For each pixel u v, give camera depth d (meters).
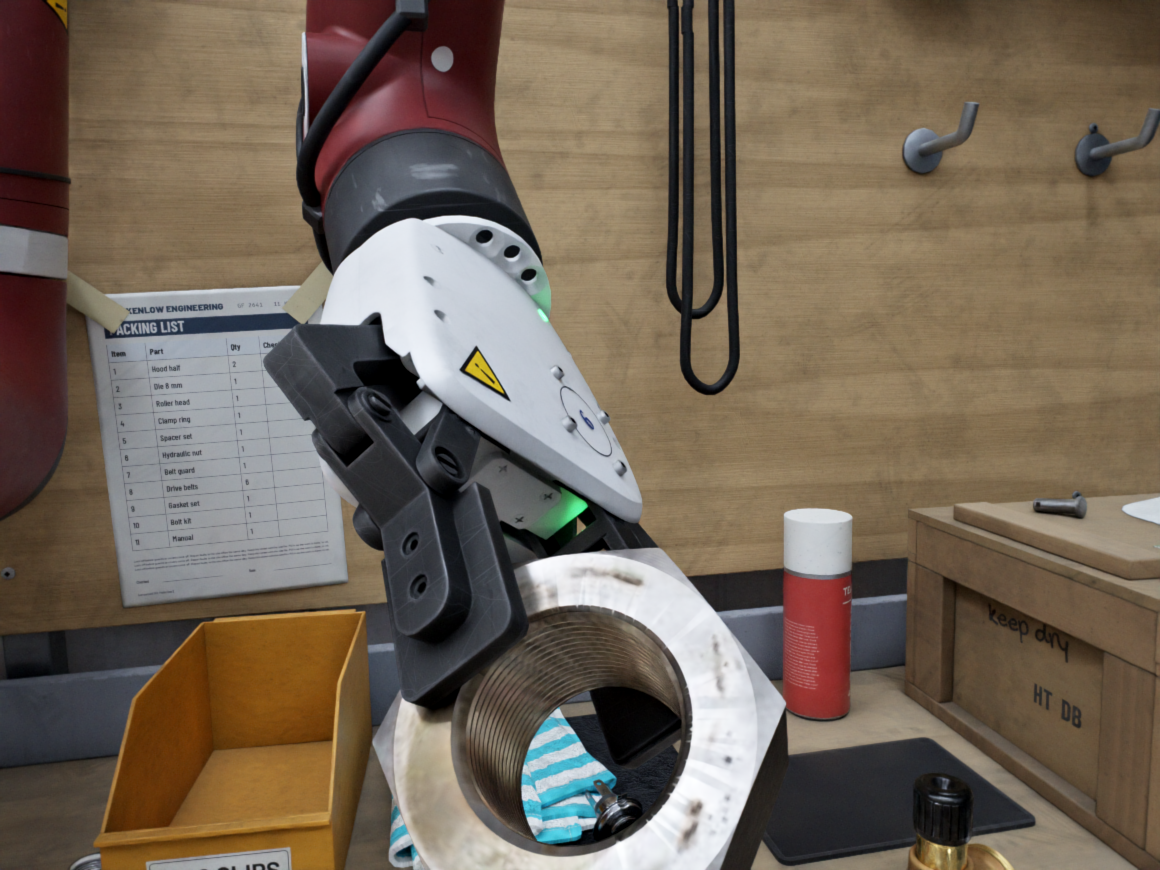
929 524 0.829
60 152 0.584
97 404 0.776
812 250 0.905
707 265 0.883
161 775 0.658
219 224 0.782
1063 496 1.006
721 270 0.840
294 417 0.812
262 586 0.823
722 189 0.877
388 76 0.345
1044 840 0.631
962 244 0.942
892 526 0.962
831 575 0.811
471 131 0.348
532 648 0.191
